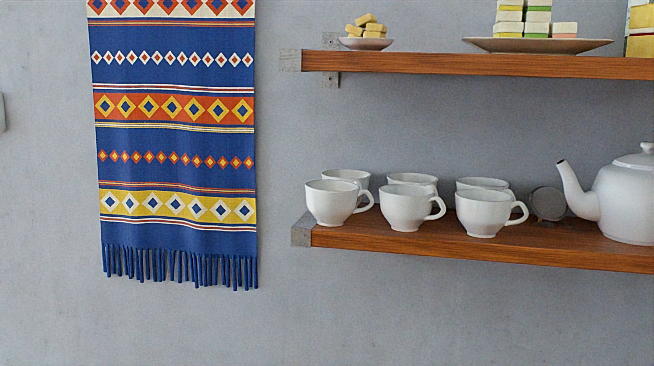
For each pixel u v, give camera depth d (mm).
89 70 1163
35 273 1284
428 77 1037
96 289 1260
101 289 1258
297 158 1113
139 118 1149
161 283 1225
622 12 955
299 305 1172
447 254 879
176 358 1254
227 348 1224
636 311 1044
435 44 1023
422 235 899
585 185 1020
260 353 1211
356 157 1090
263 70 1093
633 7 817
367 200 1102
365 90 1063
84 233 1239
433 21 1016
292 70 793
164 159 1159
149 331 1254
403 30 1029
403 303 1128
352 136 1084
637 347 1056
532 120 1016
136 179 1174
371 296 1138
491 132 1034
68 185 1224
